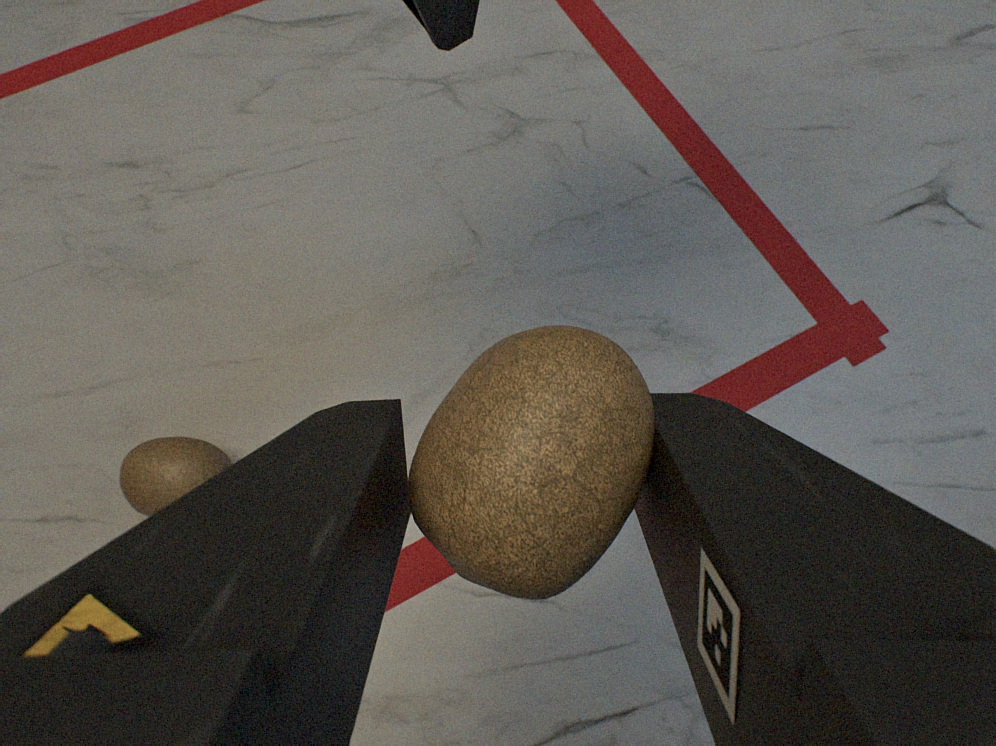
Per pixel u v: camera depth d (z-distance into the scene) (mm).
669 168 411
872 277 378
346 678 80
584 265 386
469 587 320
